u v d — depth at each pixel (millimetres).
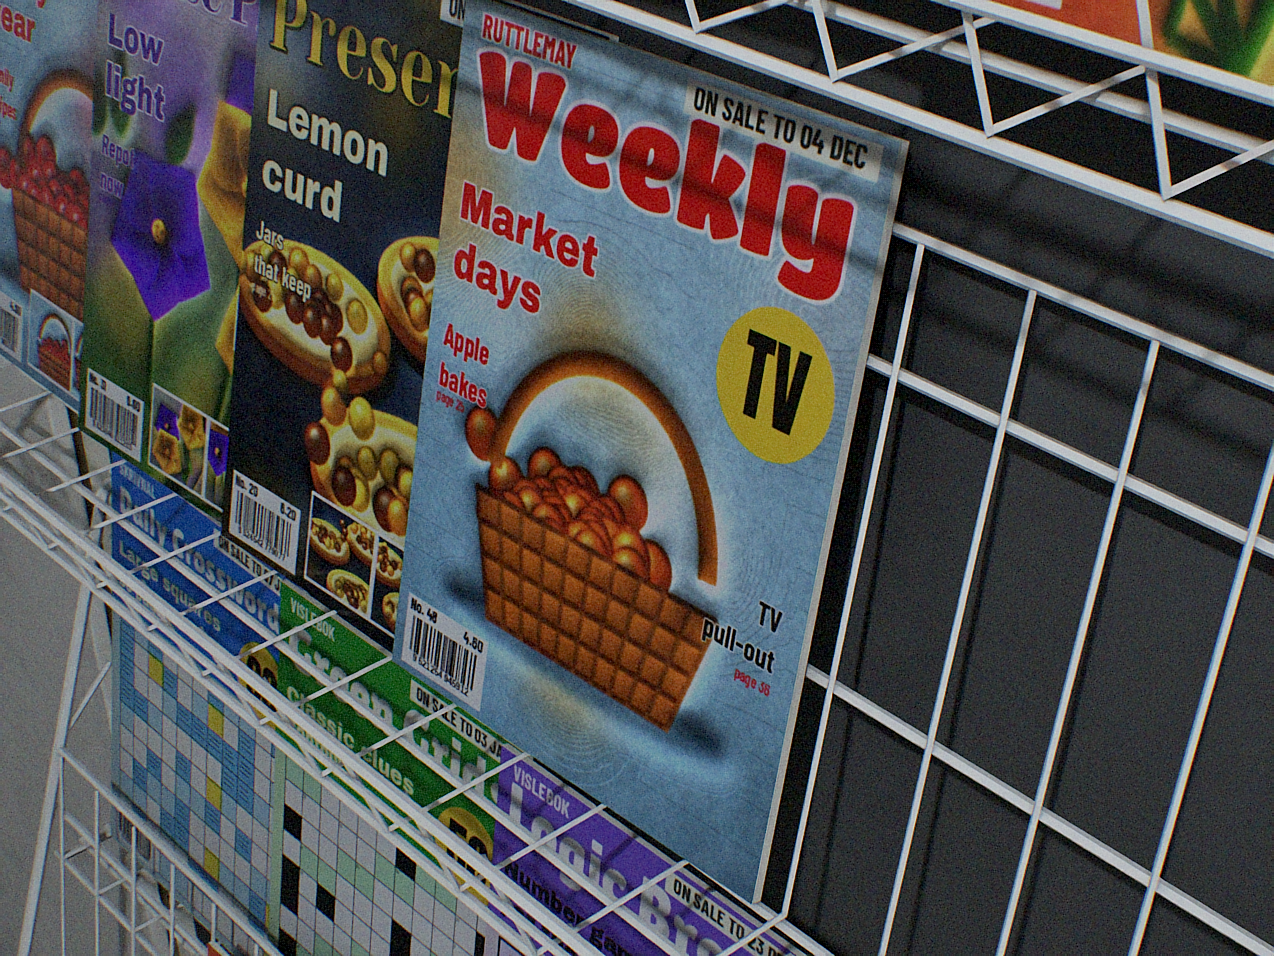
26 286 1106
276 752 1171
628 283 754
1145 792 700
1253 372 585
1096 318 623
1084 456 633
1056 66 616
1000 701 739
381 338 870
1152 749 690
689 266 731
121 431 1040
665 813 788
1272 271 585
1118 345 637
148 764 1306
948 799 782
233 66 920
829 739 825
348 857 1139
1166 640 667
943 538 730
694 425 742
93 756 1576
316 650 1116
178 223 973
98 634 1483
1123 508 660
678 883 928
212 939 1215
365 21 840
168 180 972
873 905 844
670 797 784
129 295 1013
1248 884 679
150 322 1004
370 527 898
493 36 782
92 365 1049
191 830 1281
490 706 852
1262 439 609
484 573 840
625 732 796
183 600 1226
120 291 1019
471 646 854
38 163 1074
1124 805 710
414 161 834
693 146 720
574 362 781
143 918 1628
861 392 735
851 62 680
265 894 1228
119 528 1268
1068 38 398
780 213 697
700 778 771
